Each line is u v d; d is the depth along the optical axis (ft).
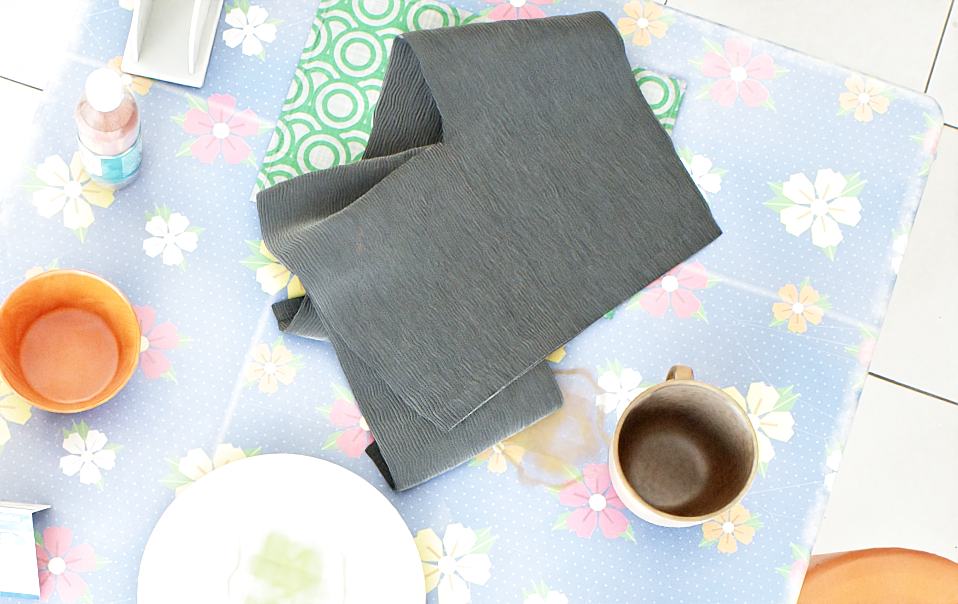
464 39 5.610
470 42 5.606
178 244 5.609
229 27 5.712
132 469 5.506
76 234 5.614
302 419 5.527
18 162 5.650
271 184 5.627
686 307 5.577
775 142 5.654
